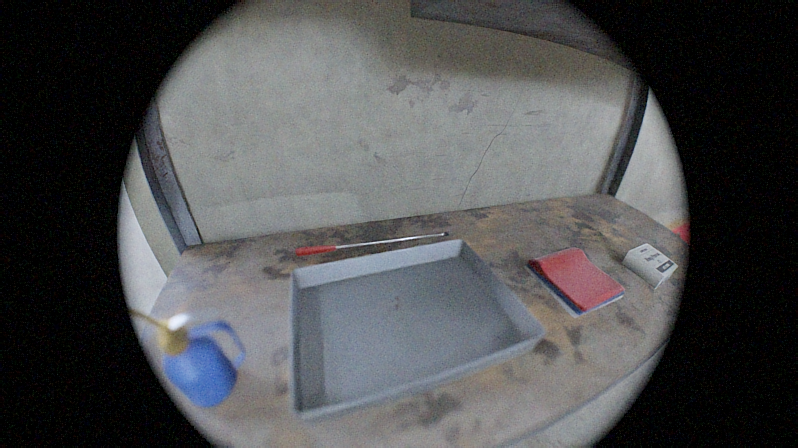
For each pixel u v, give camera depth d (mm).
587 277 483
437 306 440
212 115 467
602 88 697
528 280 506
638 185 1029
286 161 566
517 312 406
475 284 489
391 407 302
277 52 446
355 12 446
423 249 527
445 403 307
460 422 287
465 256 542
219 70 428
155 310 396
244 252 557
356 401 267
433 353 364
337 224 694
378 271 512
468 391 320
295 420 280
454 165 701
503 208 781
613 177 901
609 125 787
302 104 512
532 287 489
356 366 343
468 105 618
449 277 504
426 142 641
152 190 448
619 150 834
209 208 565
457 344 377
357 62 499
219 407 280
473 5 339
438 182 716
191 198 538
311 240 606
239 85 455
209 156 506
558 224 707
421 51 521
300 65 471
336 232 639
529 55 586
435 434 275
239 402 290
